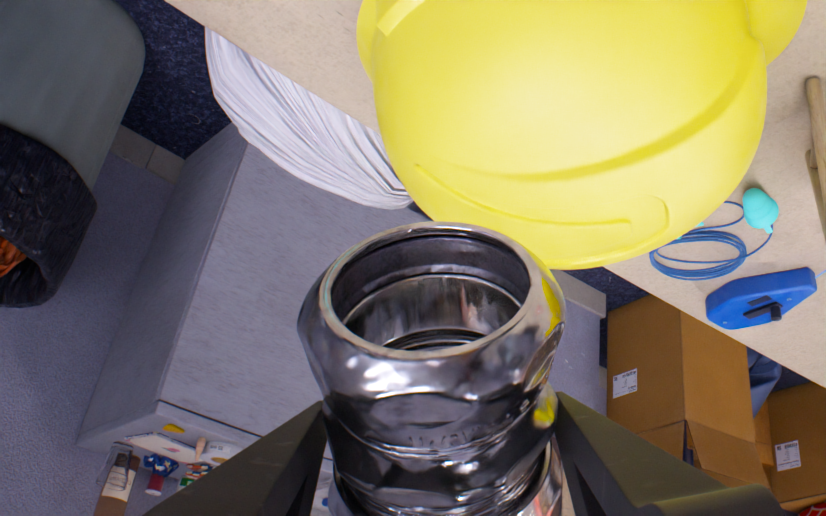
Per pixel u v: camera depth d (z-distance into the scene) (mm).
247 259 1640
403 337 189
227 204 1663
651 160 401
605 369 2984
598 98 396
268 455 143
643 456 151
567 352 2315
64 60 1481
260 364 1547
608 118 397
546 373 158
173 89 1864
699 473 144
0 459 1399
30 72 1419
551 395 173
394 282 179
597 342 2439
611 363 2513
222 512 121
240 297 1585
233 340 1527
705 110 421
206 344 1479
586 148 397
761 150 657
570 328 2376
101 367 1652
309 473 157
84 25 1553
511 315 178
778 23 539
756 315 808
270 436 151
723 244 759
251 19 549
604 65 399
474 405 140
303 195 1832
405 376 138
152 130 1976
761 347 928
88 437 1483
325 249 1809
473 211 415
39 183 1318
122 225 1851
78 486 1491
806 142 651
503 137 395
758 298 789
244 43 566
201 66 1807
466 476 150
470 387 140
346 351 141
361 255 169
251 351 1546
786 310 809
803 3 537
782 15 535
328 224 1849
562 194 398
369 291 174
